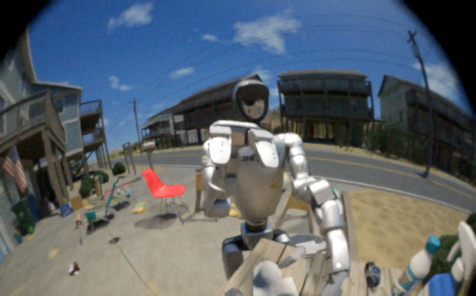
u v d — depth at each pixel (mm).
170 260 1460
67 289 836
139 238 1838
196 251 1578
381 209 1672
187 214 2375
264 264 388
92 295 896
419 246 719
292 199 1364
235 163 285
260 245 473
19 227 1465
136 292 1049
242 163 455
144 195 3439
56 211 3113
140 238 1837
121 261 1411
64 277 971
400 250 871
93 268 1238
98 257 1428
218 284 1162
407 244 871
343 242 186
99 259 1397
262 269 373
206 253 1540
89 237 1832
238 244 629
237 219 2106
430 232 725
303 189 327
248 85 364
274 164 162
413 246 787
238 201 519
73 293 826
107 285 1061
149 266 1371
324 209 234
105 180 5687
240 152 450
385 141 6264
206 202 389
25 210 1617
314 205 255
